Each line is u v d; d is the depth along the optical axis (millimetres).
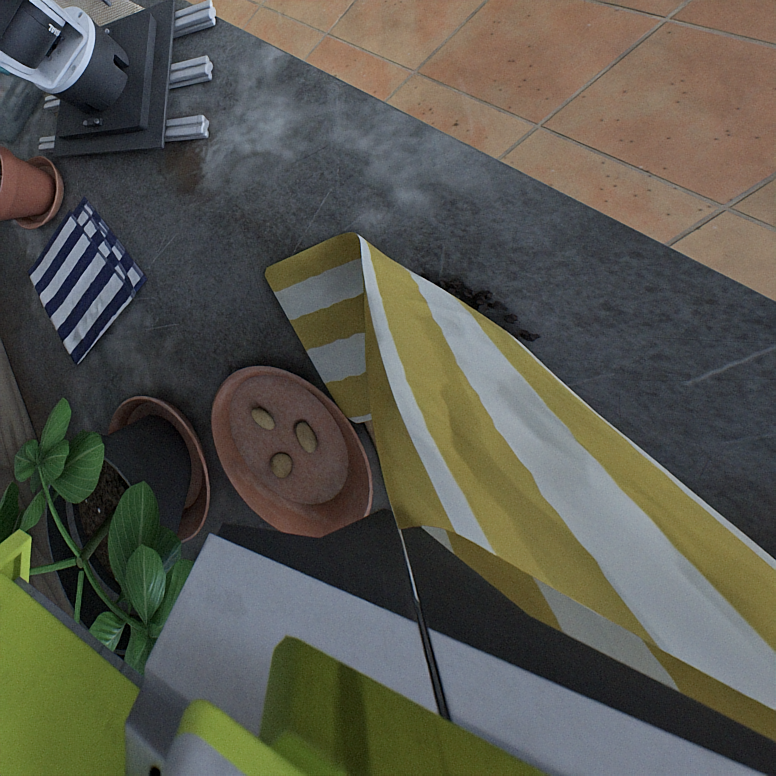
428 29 902
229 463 241
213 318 282
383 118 234
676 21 665
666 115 652
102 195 383
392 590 54
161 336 308
